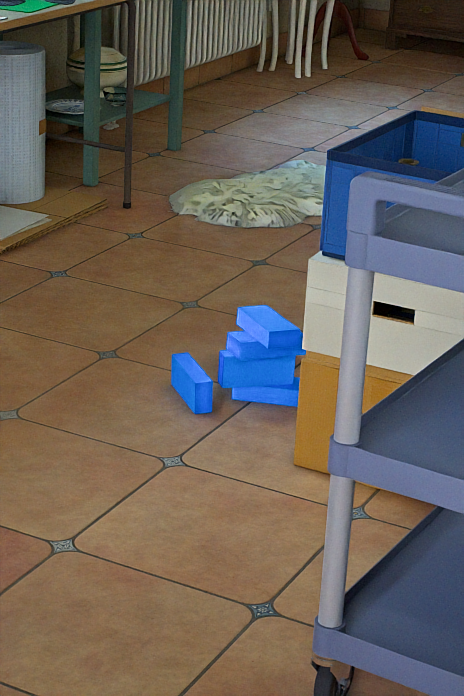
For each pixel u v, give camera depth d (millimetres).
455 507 2291
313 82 7189
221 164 5765
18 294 4367
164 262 4687
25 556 3010
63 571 2965
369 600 2614
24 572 2954
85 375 3852
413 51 8021
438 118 3531
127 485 3311
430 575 2703
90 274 4551
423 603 2614
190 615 2843
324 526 3187
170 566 3003
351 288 2271
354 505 3281
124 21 6114
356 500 3302
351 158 3157
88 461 3408
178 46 5751
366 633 2518
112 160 5737
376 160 3130
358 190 2211
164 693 2610
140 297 4393
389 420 2504
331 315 3265
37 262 4626
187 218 5115
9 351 3971
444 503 2299
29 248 4744
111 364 3926
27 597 2871
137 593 2904
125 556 3030
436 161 3570
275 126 6358
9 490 3262
